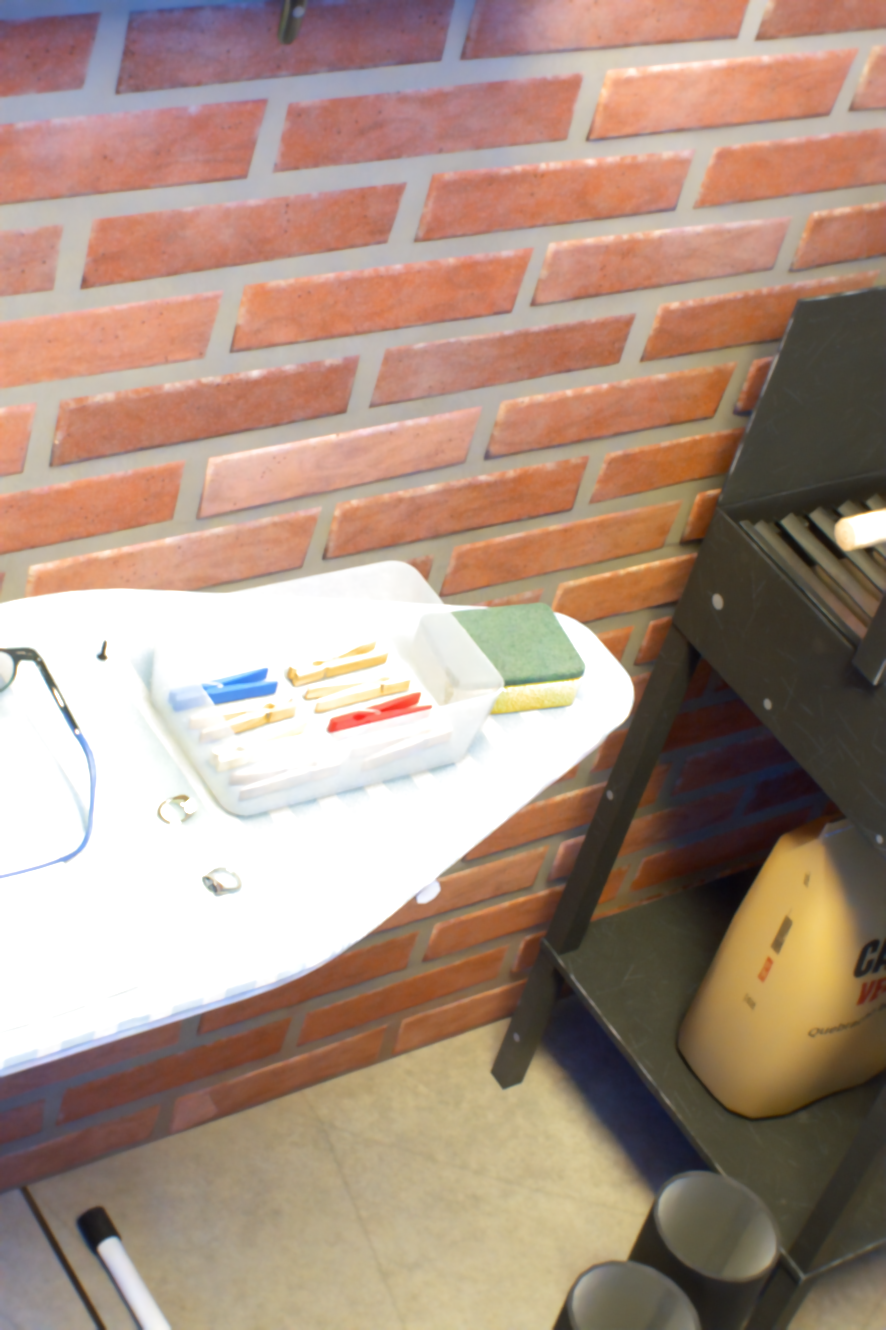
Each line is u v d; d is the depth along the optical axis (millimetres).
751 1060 2214
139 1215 2276
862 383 2023
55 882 1398
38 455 1636
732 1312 2030
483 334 1804
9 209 1480
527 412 1890
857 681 1929
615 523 2062
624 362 1921
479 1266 2328
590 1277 1975
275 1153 2369
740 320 1963
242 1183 2333
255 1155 2362
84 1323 2175
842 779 1968
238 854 1455
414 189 1661
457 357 1803
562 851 2392
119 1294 2207
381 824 1504
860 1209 2218
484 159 1678
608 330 1880
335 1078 2458
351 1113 2429
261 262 1628
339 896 1450
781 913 2130
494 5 1581
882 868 2104
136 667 1556
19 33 1394
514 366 1847
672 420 2004
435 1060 2508
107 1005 1344
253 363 1690
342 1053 2426
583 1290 1985
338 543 1872
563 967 2358
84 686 1531
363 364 1754
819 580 2008
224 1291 2237
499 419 1879
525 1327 2288
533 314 1820
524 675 1592
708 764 2435
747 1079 2227
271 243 1620
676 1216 2104
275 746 1513
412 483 1877
